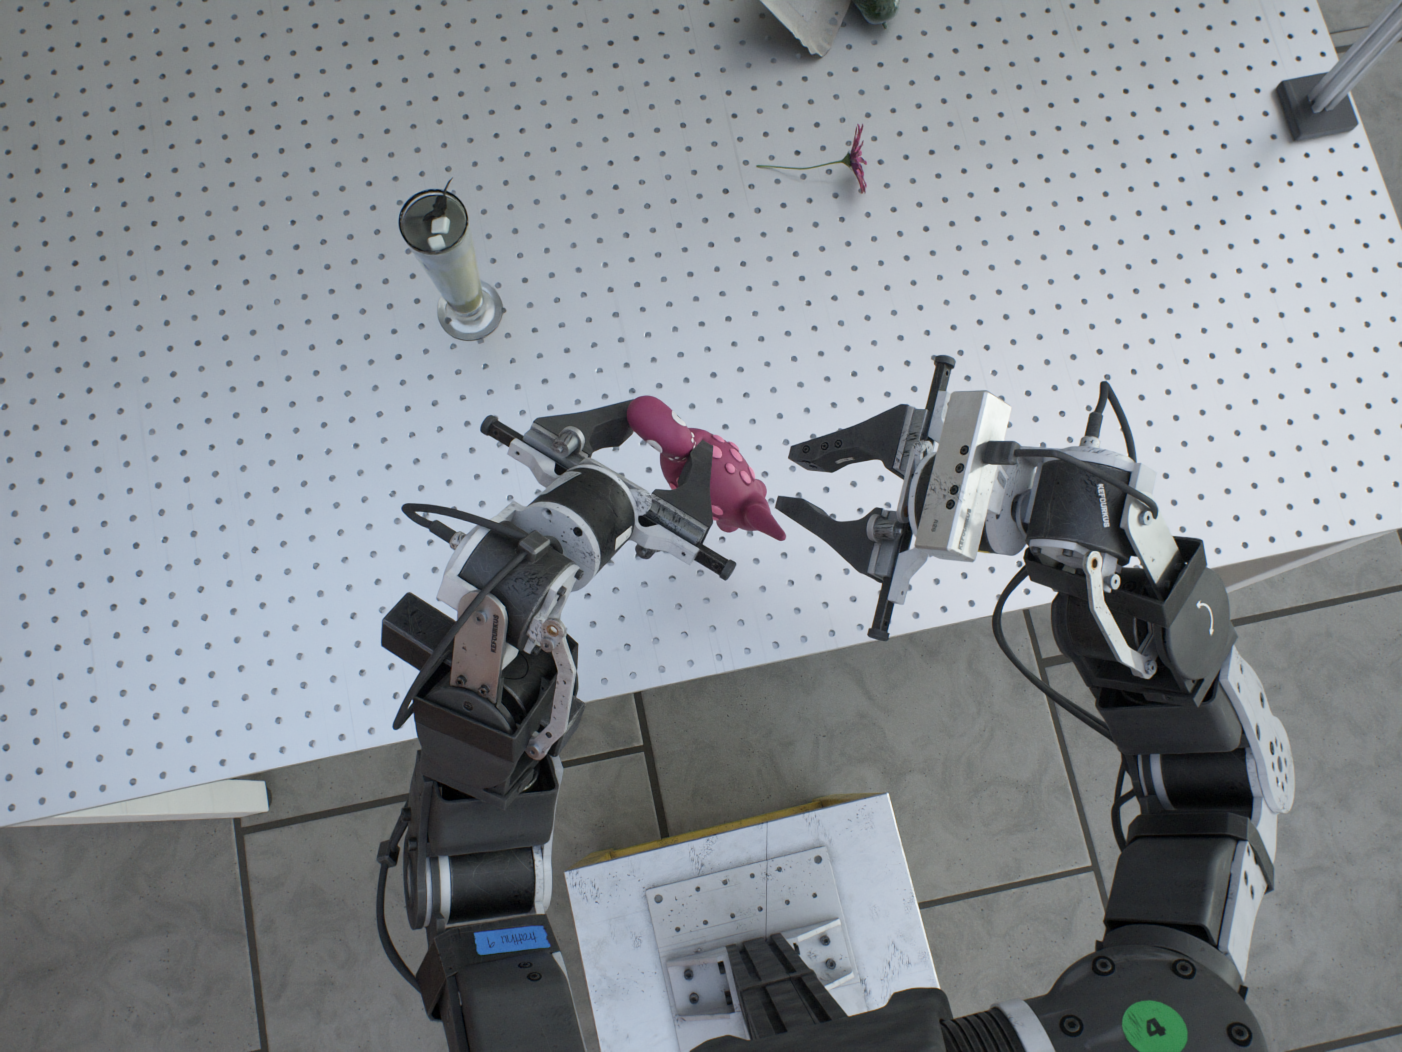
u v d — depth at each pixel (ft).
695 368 3.622
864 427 2.495
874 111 3.819
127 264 3.670
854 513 3.531
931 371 3.631
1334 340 3.671
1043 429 3.595
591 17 3.879
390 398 3.588
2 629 3.421
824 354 3.638
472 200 3.733
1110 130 3.816
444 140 3.776
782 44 3.867
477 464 3.547
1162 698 2.297
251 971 5.675
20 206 3.707
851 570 3.493
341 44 3.845
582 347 3.632
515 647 2.129
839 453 2.536
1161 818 2.378
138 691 3.389
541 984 2.199
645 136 3.789
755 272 3.693
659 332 3.646
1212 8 3.918
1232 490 3.562
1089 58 3.872
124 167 3.741
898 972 4.238
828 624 3.458
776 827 4.341
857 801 4.365
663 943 4.217
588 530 2.223
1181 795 2.483
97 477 3.522
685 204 3.740
